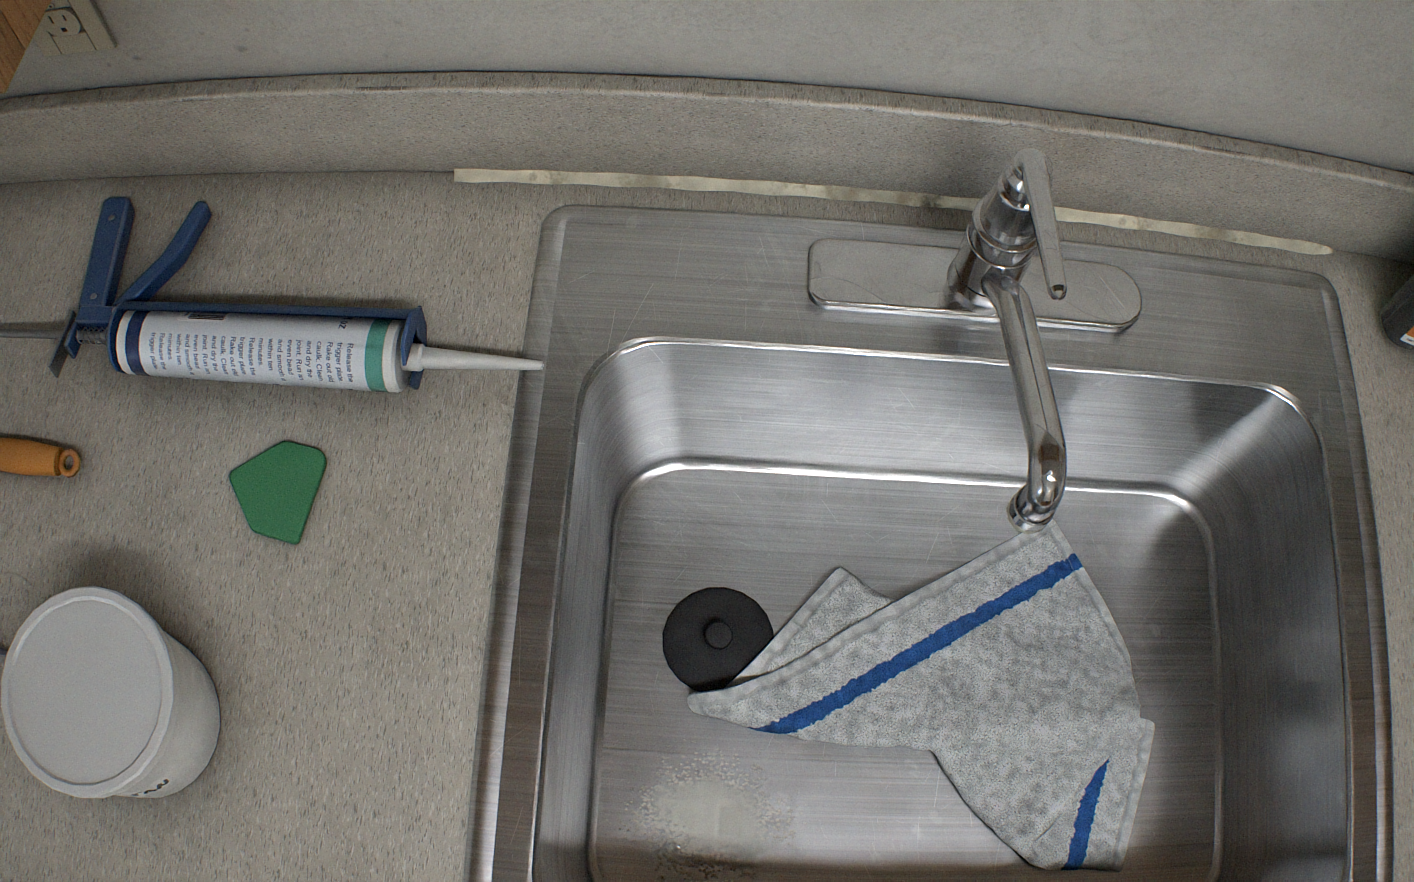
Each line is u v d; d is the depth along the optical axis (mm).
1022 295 684
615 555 920
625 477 926
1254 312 794
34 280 805
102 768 568
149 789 612
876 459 928
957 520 934
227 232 818
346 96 747
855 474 948
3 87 302
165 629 700
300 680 690
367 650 698
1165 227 821
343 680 691
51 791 653
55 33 683
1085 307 780
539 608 708
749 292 794
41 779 562
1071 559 916
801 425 882
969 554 923
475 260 806
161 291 799
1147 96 715
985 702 848
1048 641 879
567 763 747
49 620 601
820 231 812
